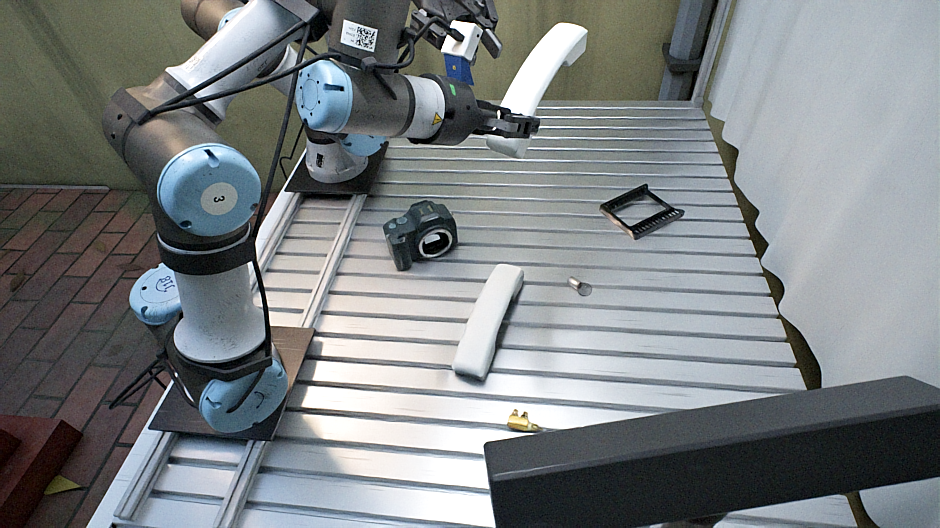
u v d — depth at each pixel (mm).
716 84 1176
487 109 591
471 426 704
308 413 734
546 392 718
